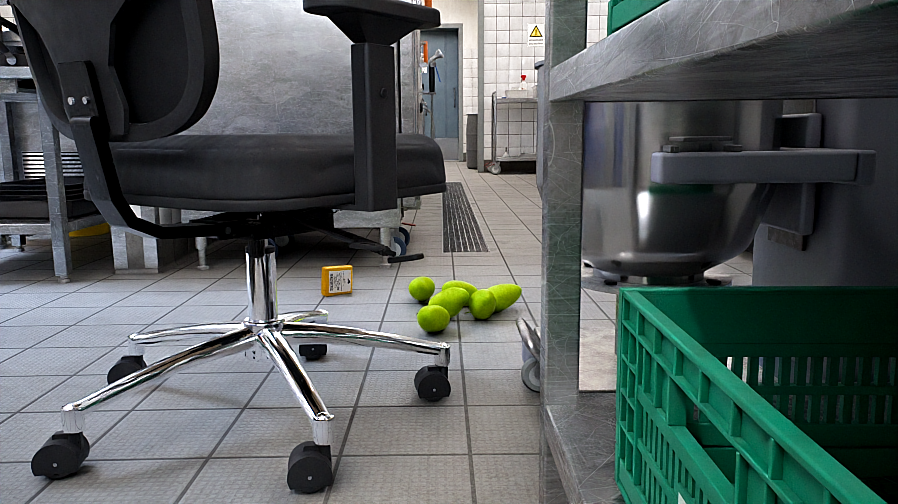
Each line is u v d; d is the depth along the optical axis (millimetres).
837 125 1048
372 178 1039
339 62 2539
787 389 611
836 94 734
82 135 992
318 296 2207
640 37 423
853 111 1029
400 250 2750
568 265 806
